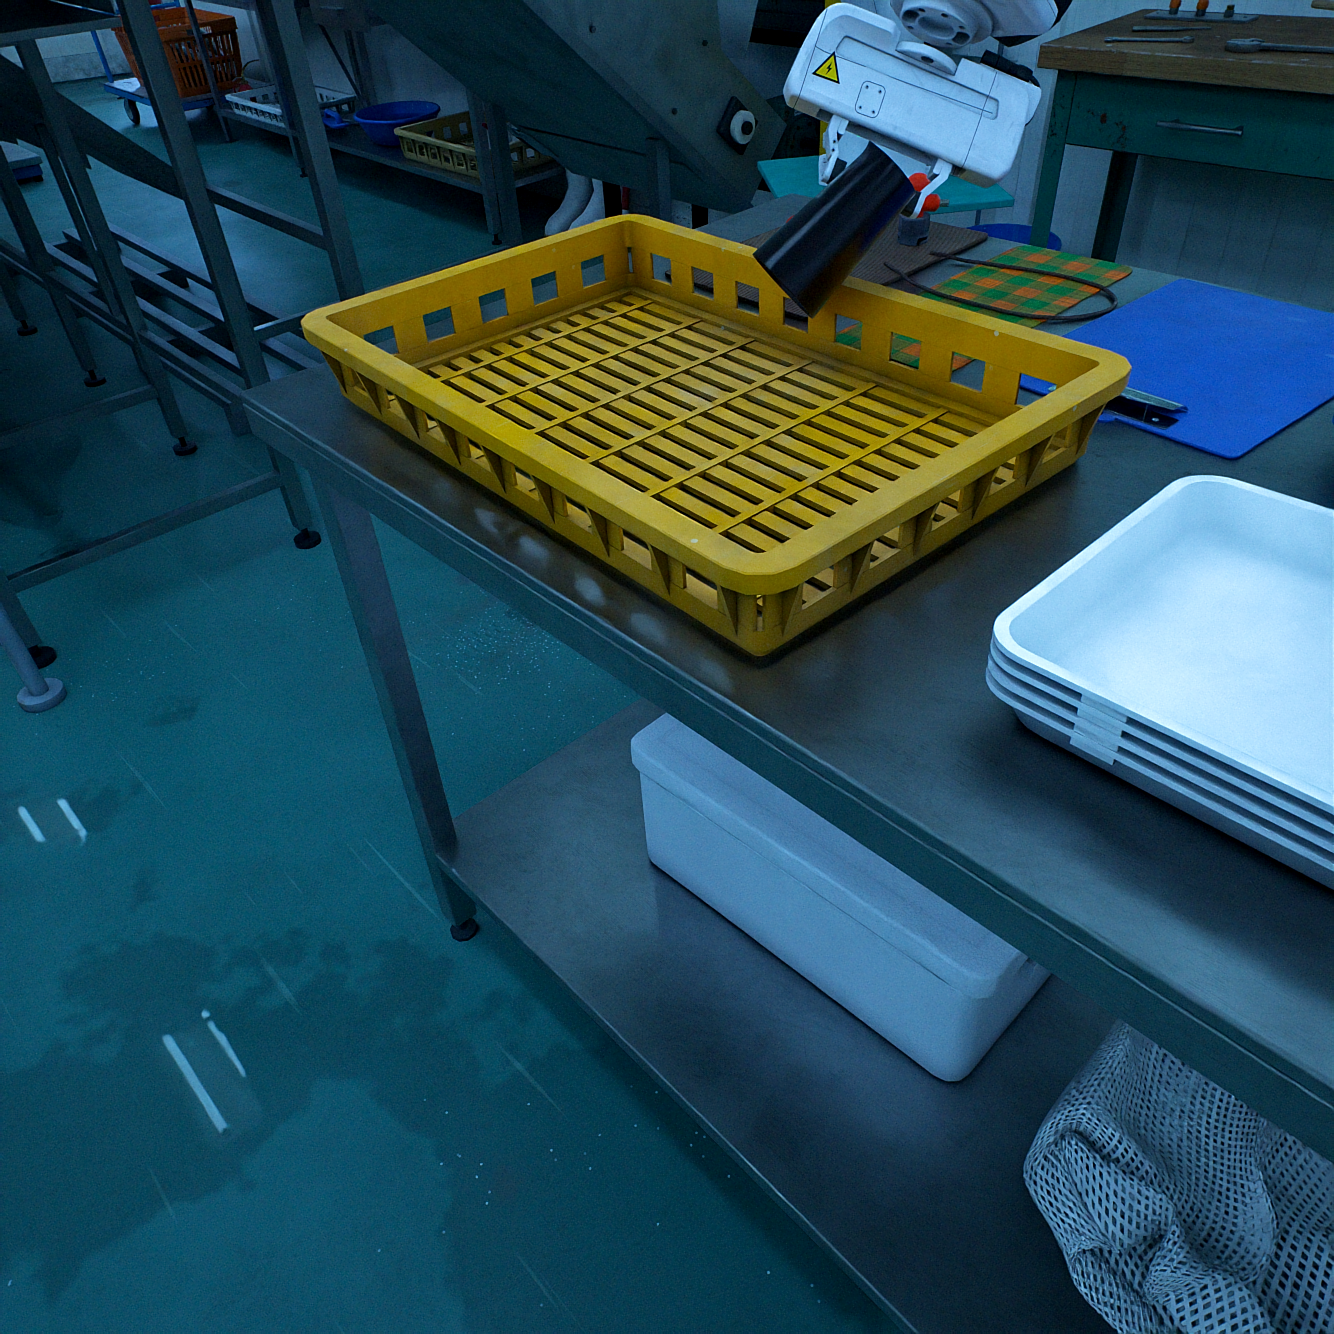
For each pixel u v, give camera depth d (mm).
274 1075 1407
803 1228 1044
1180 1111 1092
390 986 1500
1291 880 517
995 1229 1017
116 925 1617
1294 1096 455
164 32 5250
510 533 806
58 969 1562
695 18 2458
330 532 1125
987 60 891
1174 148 2224
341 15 4015
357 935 1572
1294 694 570
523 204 4410
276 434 1013
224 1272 1224
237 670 2086
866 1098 1122
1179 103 2181
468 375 1030
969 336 869
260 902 1632
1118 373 775
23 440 2558
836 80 879
